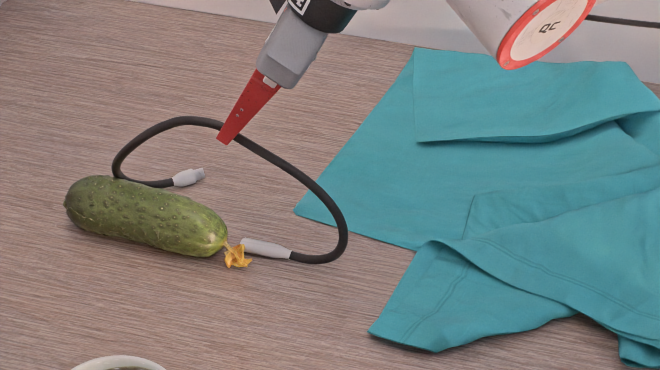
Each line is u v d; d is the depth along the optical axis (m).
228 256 1.111
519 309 1.069
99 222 1.123
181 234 1.105
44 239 1.143
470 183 1.217
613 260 1.109
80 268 1.115
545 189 1.181
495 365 1.040
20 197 1.187
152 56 1.373
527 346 1.058
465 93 1.324
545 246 1.123
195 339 1.053
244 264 1.108
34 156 1.234
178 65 1.361
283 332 1.062
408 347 1.053
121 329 1.060
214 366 1.031
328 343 1.054
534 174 1.230
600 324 1.079
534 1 0.832
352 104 1.315
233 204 1.187
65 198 1.187
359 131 1.276
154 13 1.439
